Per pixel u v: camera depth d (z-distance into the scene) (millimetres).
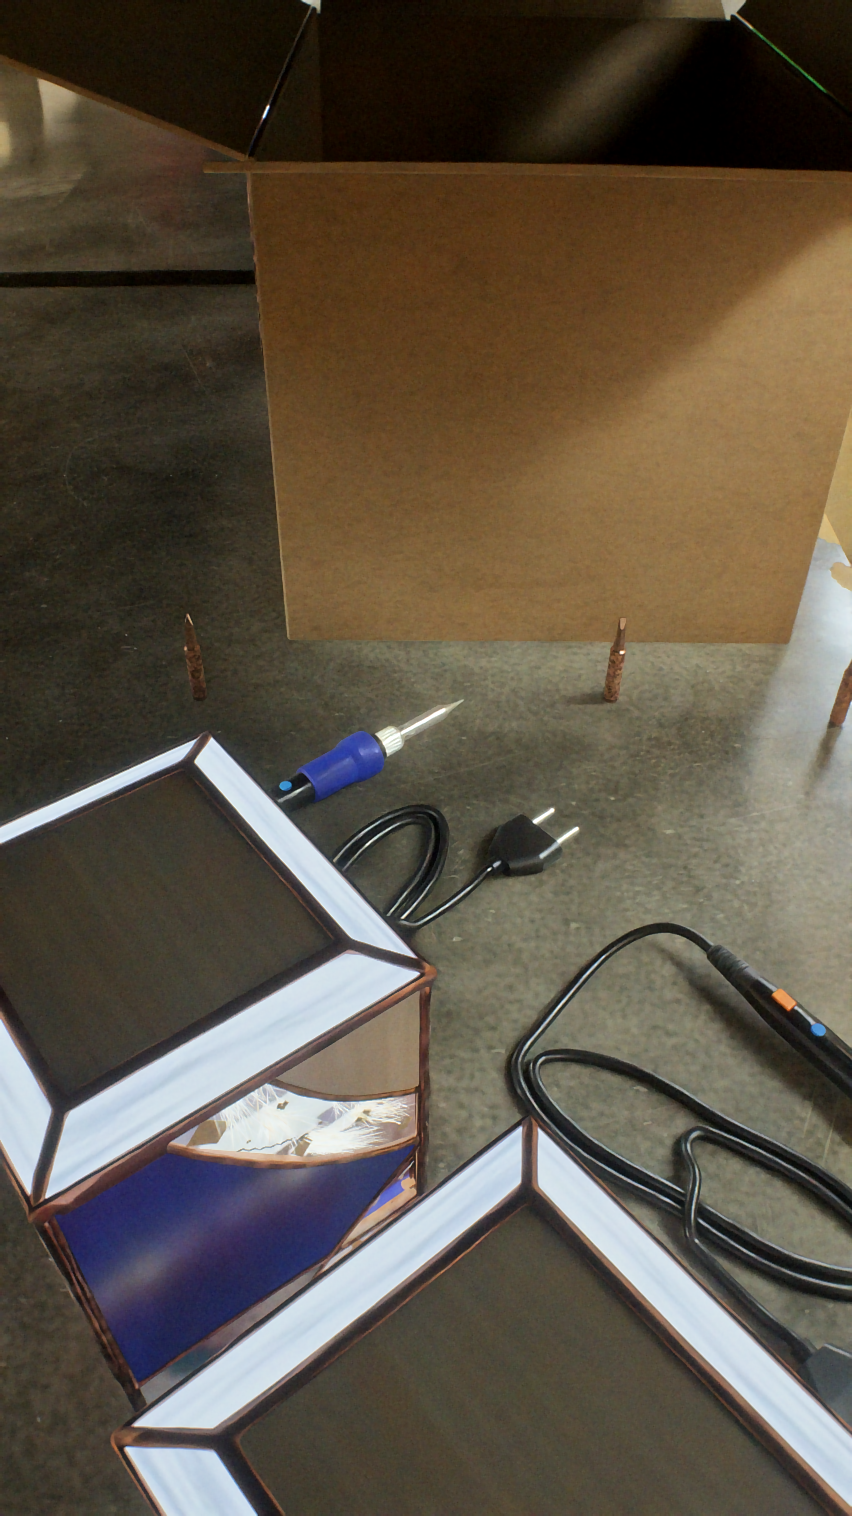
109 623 786
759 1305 446
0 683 738
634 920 599
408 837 641
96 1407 422
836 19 728
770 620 761
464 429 669
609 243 596
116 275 1282
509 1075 531
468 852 633
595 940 589
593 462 683
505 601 751
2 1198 483
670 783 675
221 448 971
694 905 606
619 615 759
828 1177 487
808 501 700
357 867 624
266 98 651
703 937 569
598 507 704
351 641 773
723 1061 536
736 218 587
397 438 673
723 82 916
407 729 682
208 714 717
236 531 874
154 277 1284
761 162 817
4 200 1480
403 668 752
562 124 947
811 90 708
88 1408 422
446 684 740
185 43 668
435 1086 526
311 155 866
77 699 726
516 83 925
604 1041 544
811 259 601
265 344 634
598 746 698
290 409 660
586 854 633
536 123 946
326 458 681
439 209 584
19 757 686
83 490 919
